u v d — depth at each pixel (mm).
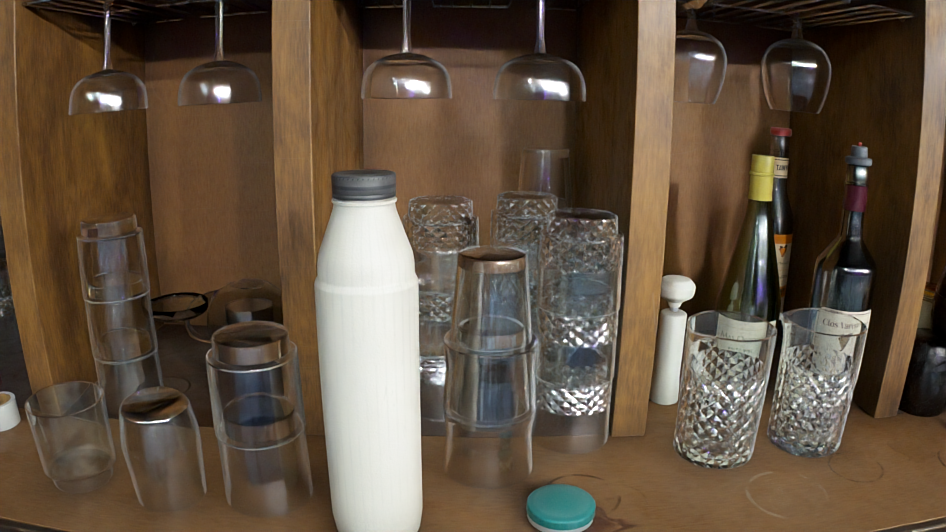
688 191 952
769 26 871
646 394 671
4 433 619
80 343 737
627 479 603
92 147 758
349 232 442
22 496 512
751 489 572
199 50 890
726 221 965
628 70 616
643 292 642
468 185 948
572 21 887
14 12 557
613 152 689
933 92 587
